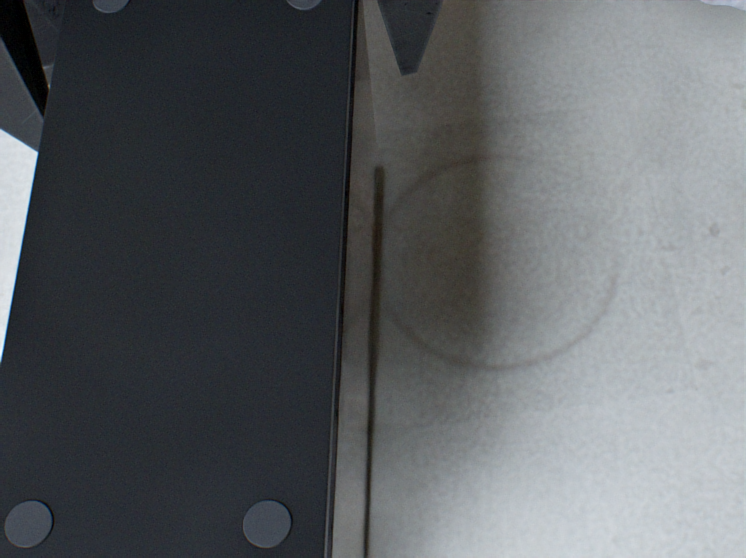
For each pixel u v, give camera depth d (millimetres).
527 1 532
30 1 523
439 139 501
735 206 485
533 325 464
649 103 507
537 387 453
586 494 434
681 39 521
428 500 434
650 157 496
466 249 479
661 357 457
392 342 462
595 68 515
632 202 486
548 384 453
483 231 482
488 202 488
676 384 452
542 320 465
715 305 466
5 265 480
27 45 403
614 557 424
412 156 498
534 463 440
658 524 429
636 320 464
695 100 507
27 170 499
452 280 473
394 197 490
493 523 430
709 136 499
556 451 441
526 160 496
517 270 474
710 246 477
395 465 440
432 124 505
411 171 495
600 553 425
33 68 403
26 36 404
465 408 449
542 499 434
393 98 511
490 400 451
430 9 389
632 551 425
